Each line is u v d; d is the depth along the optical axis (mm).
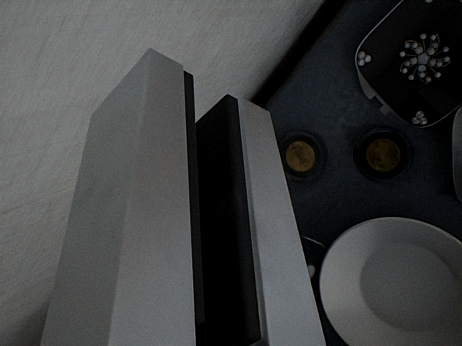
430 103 390
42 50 232
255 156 76
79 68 261
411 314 435
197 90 381
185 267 60
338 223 455
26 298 449
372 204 437
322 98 437
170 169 65
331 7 452
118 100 76
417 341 433
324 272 446
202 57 348
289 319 65
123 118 71
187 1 285
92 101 292
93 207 67
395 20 389
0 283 386
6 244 347
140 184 62
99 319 54
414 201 421
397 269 432
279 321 64
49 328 63
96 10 238
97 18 242
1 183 288
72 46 244
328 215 458
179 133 69
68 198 362
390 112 410
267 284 66
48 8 216
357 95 423
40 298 475
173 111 71
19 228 343
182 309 57
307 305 68
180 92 73
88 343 54
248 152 75
